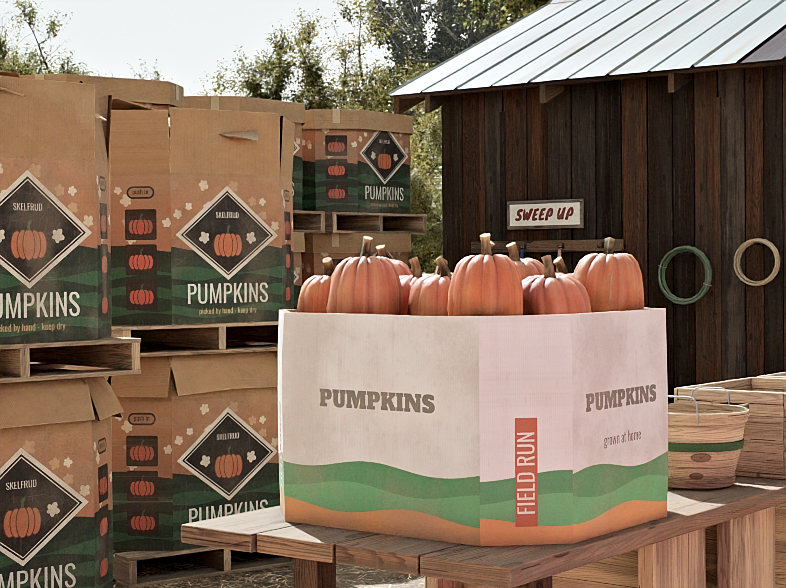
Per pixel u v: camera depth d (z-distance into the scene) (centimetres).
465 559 289.5
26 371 571.2
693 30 1065.8
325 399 325.4
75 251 587.9
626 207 1034.5
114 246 708.9
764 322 977.0
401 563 296.6
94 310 594.4
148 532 710.2
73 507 586.2
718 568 378.1
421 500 310.7
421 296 324.2
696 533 361.3
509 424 302.0
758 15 1057.9
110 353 614.2
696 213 1002.8
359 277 325.7
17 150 570.4
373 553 300.8
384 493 316.5
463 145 1115.2
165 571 733.0
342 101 4738.0
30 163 574.2
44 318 578.8
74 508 586.5
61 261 583.6
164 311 706.8
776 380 436.3
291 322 331.4
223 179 722.3
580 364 305.8
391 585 696.3
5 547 567.9
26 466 573.3
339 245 1032.5
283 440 333.2
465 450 303.6
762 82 972.9
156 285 706.8
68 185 585.7
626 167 1033.8
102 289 604.5
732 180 987.2
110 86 841.7
